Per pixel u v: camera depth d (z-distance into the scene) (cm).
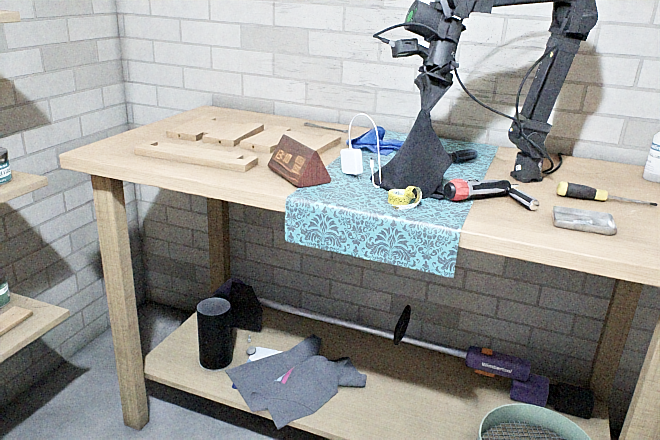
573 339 173.3
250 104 184.6
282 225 197.3
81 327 202.5
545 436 150.7
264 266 206.8
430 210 112.8
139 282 229.3
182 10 181.3
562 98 149.8
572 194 121.8
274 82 178.7
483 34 151.2
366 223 110.9
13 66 157.6
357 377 169.2
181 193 208.6
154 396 183.8
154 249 223.9
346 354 180.8
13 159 163.1
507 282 174.4
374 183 124.5
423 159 117.1
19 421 171.5
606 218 111.9
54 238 183.0
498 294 177.0
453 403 162.3
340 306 200.9
